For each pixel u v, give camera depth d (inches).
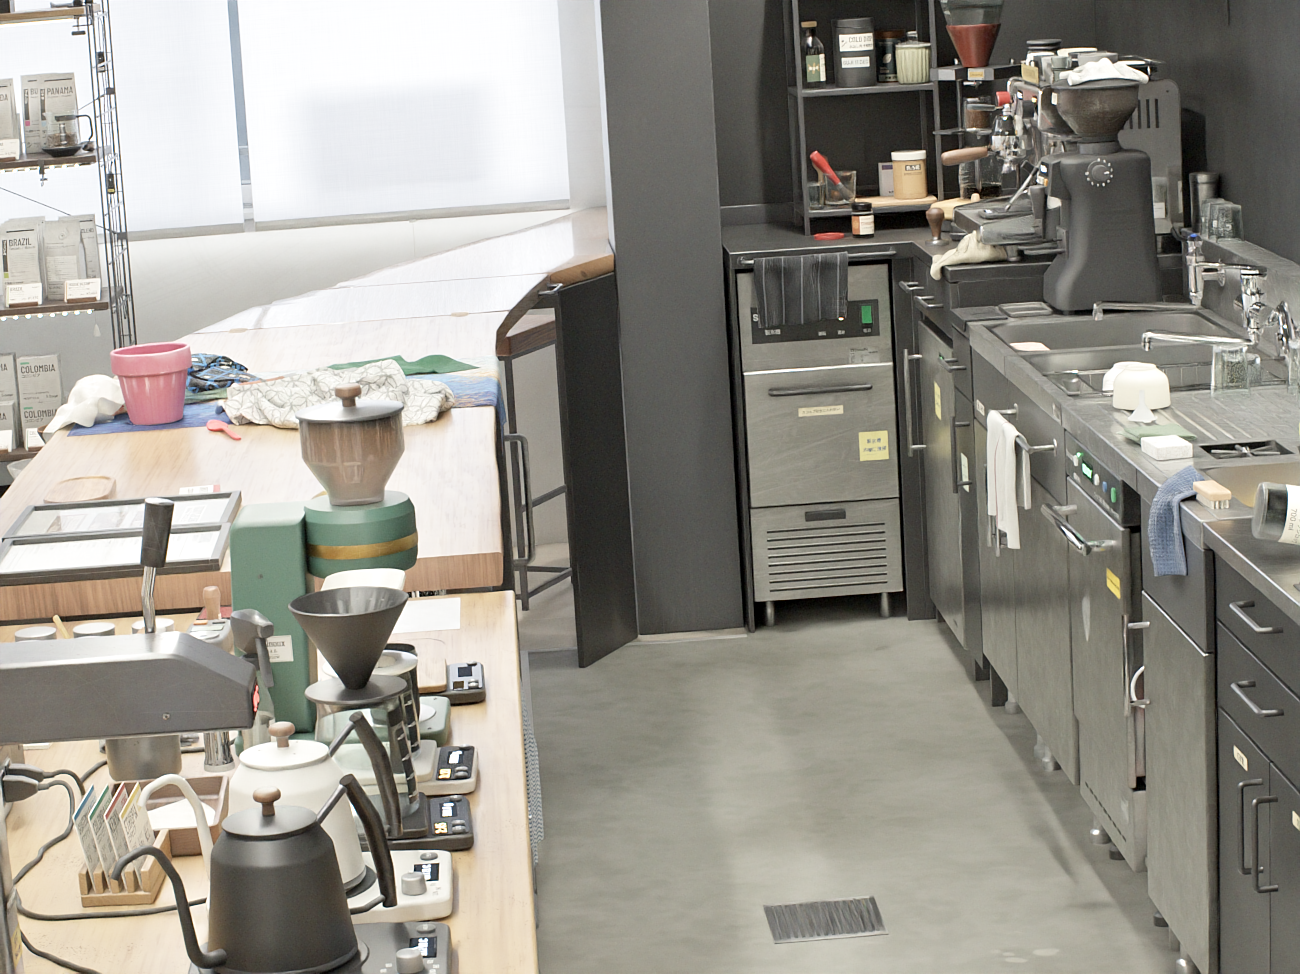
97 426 197.75
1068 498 207.24
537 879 214.69
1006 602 236.78
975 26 275.56
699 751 244.78
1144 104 253.20
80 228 304.97
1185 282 254.66
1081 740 210.11
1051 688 218.78
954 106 297.53
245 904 93.77
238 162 315.53
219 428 192.32
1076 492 204.09
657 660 275.07
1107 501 193.46
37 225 306.90
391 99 315.30
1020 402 224.12
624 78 274.59
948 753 239.64
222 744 81.10
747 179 297.65
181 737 125.57
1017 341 244.86
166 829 109.58
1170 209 255.10
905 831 220.43
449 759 118.90
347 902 96.13
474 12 314.08
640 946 199.43
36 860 110.33
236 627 118.23
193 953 93.49
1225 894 168.83
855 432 279.97
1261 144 235.57
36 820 116.02
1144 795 193.05
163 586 150.53
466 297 252.17
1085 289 246.59
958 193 298.61
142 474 179.16
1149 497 179.61
